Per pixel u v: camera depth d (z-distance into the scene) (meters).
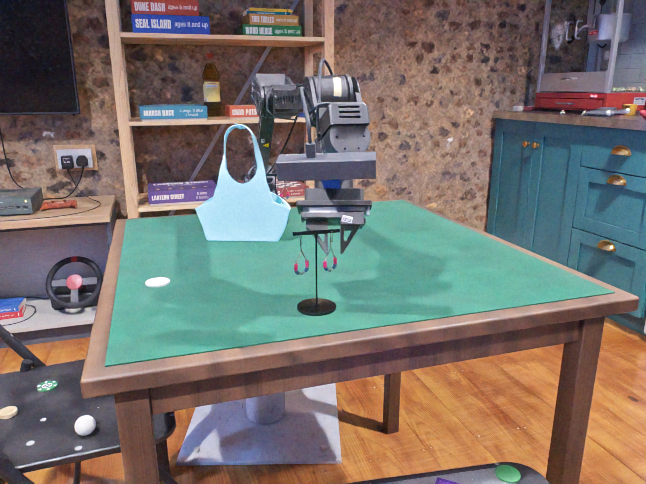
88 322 2.282
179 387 0.672
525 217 2.908
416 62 2.881
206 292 0.841
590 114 2.456
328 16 2.285
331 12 2.284
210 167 2.699
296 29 2.326
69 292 2.382
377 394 1.895
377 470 1.519
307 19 2.568
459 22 2.895
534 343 0.834
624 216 2.300
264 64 2.644
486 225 3.302
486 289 0.849
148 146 2.584
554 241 2.721
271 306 0.786
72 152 2.438
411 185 3.067
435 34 2.875
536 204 2.818
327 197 0.745
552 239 2.734
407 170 3.034
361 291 0.843
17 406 1.038
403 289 0.851
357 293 0.835
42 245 2.502
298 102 0.907
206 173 2.701
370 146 2.929
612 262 2.383
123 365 0.625
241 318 0.746
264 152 1.392
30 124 2.408
